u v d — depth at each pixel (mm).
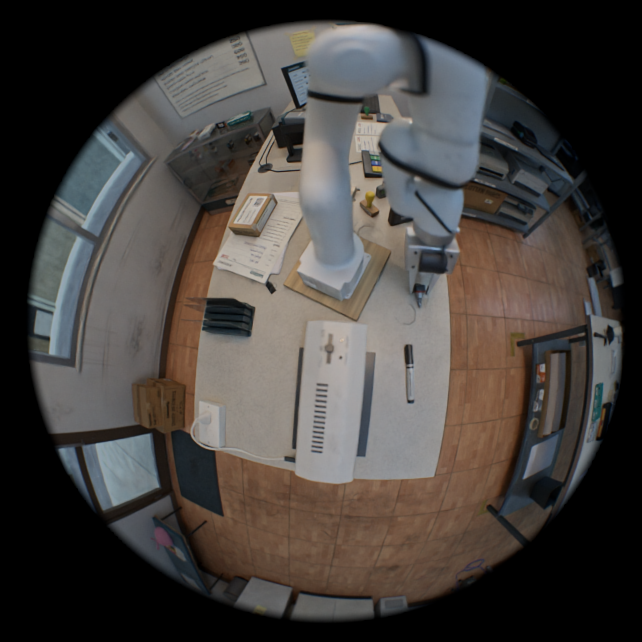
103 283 834
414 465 396
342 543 1023
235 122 876
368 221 539
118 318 1004
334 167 235
